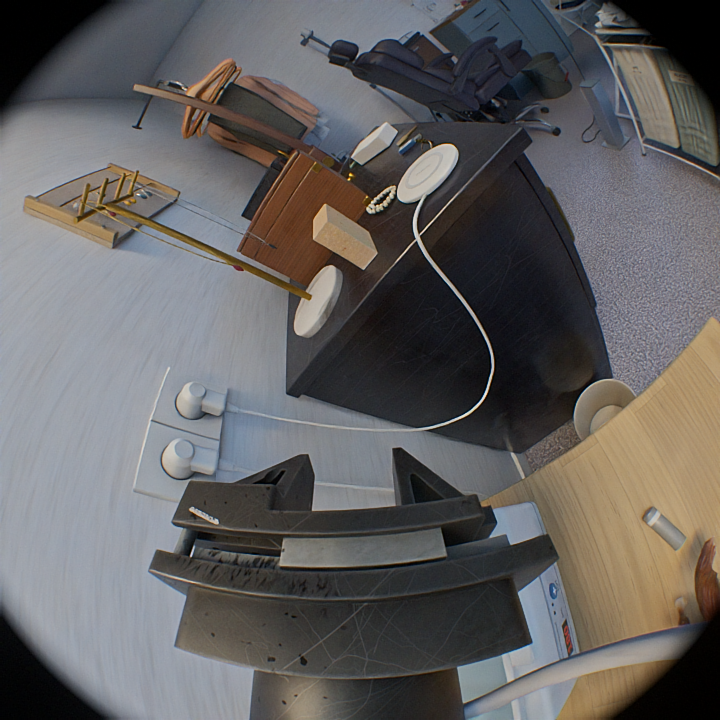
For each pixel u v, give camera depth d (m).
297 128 1.093
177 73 1.113
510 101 1.478
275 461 0.314
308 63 1.347
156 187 0.489
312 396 0.402
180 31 0.814
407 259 0.264
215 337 0.378
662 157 0.517
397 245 0.273
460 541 0.066
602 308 0.774
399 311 0.320
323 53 1.198
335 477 0.354
